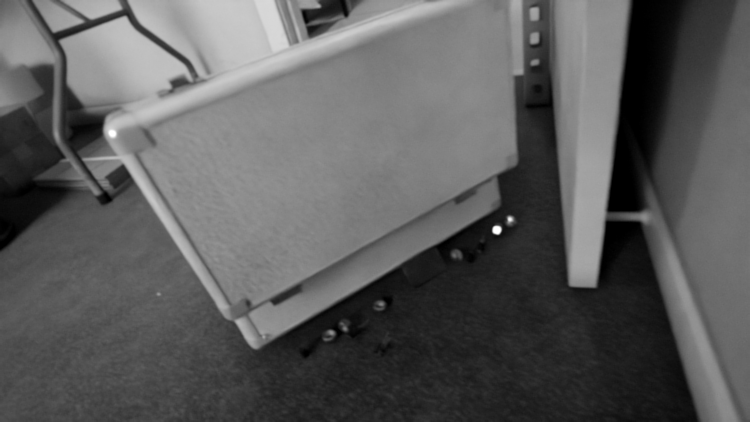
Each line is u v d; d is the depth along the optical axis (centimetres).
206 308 71.5
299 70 40.9
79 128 178.2
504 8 49.8
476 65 51.6
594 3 37.0
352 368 56.2
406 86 47.8
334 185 48.5
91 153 135.0
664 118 58.2
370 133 48.0
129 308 75.6
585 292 58.3
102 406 59.5
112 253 91.9
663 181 58.8
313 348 60.2
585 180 47.9
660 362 48.3
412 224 64.0
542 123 98.9
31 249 101.0
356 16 247.2
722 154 40.3
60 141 101.4
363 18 238.3
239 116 39.8
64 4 108.0
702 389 42.1
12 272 94.2
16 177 128.5
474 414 48.0
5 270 95.6
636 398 45.7
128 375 63.1
